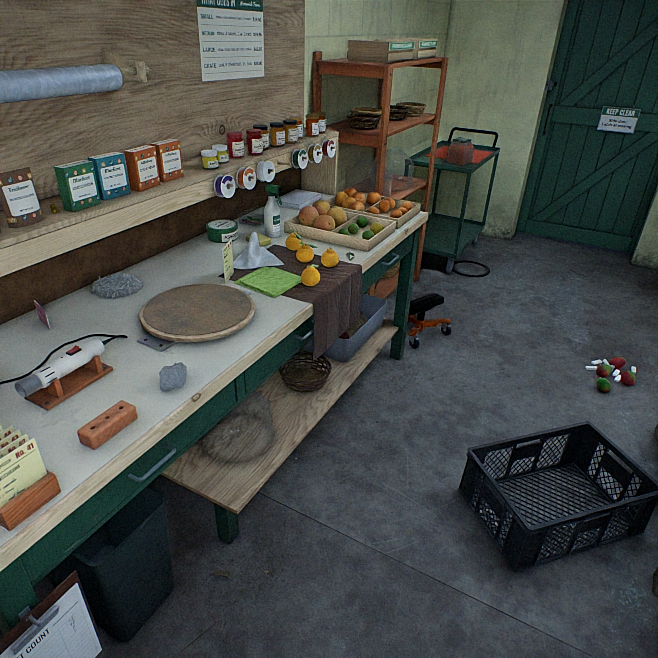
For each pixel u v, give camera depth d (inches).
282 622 67.19
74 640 46.68
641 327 135.61
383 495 85.54
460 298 147.08
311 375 98.56
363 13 117.82
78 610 46.04
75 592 45.05
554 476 90.13
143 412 49.42
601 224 179.29
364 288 88.11
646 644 66.02
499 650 64.91
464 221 183.38
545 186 182.71
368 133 108.15
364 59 105.29
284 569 73.63
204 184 74.57
